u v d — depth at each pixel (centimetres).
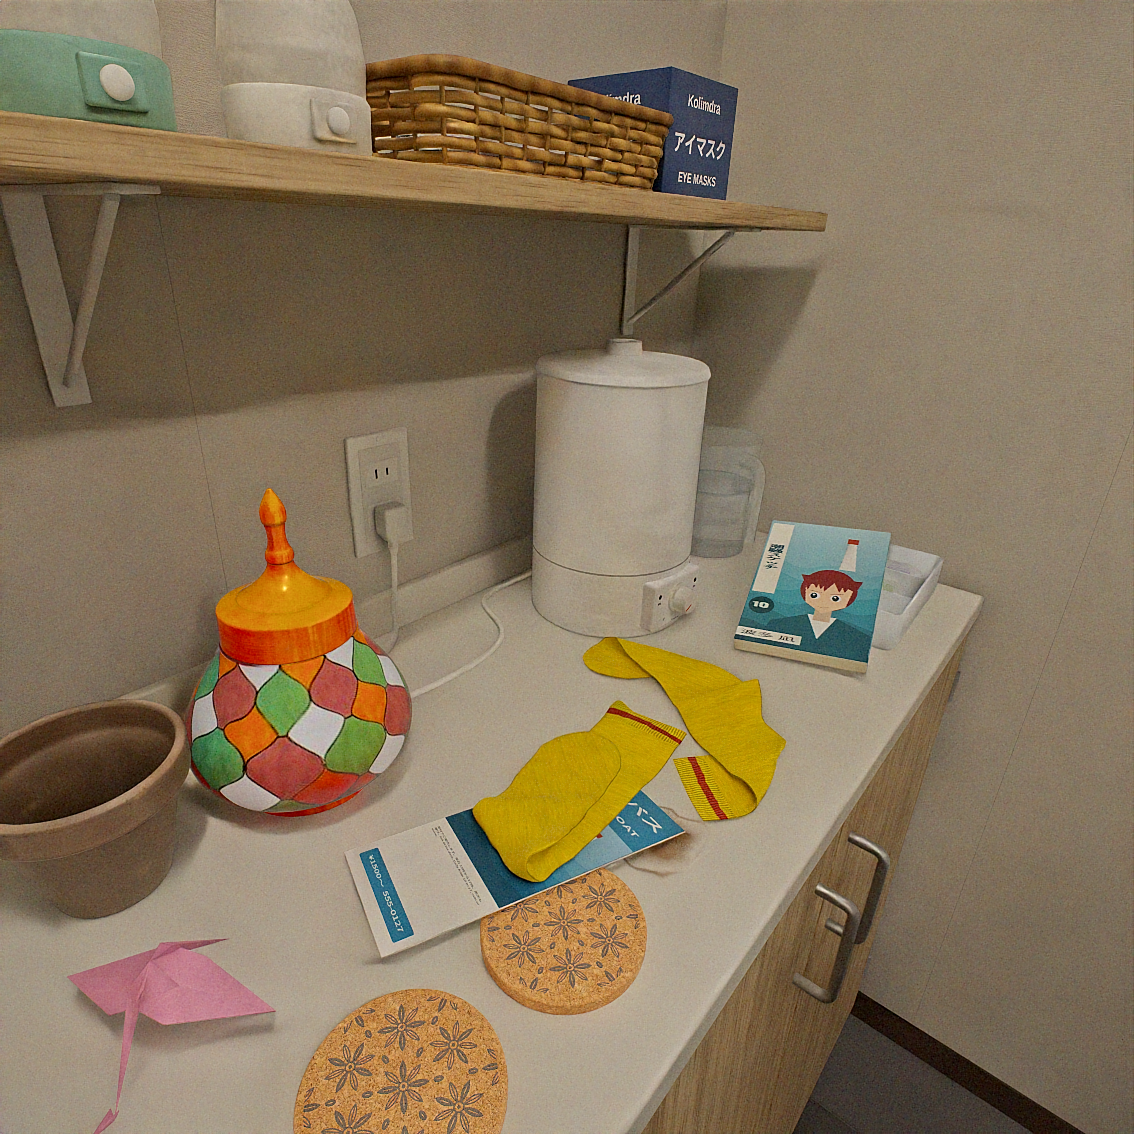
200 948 41.5
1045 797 94.3
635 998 39.7
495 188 45.4
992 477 87.0
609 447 66.6
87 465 49.9
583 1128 33.8
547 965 40.2
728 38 91.2
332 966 40.8
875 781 65.8
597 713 63.3
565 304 83.1
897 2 78.9
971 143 78.5
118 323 48.9
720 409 107.5
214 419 55.8
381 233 62.2
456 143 45.2
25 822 43.0
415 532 75.4
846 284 91.0
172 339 51.8
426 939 41.0
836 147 87.1
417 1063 35.2
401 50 58.8
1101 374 77.3
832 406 96.7
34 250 43.7
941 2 76.5
